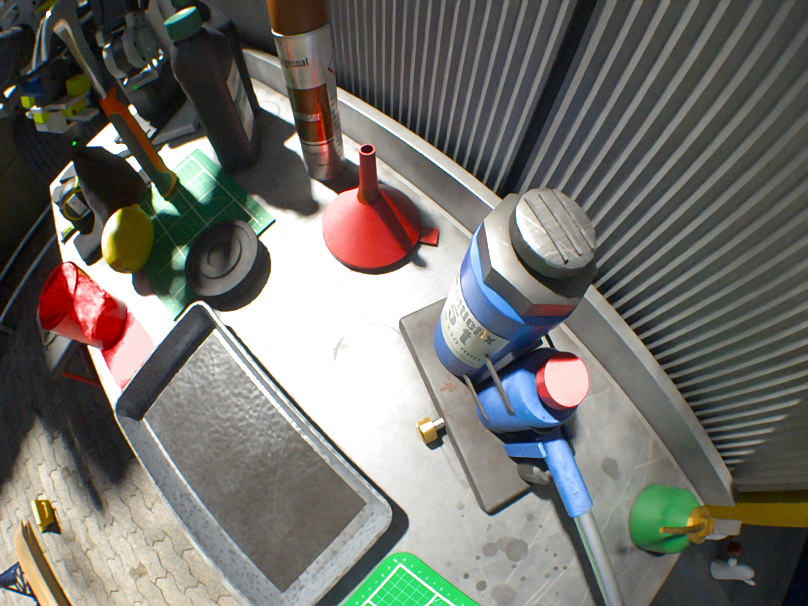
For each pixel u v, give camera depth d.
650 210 0.212
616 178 0.221
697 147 0.141
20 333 1.208
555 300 0.153
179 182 0.400
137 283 0.361
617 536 0.295
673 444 0.305
